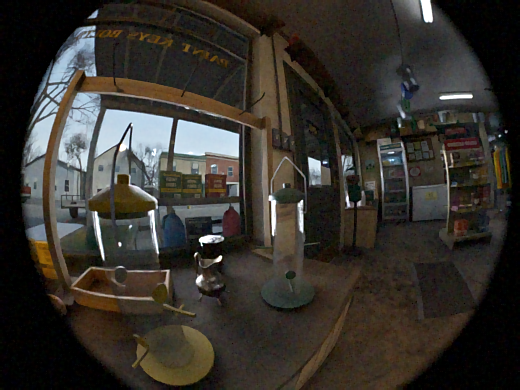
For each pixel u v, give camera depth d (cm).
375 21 60.3
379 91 191.5
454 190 78.9
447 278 34.7
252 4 56.1
